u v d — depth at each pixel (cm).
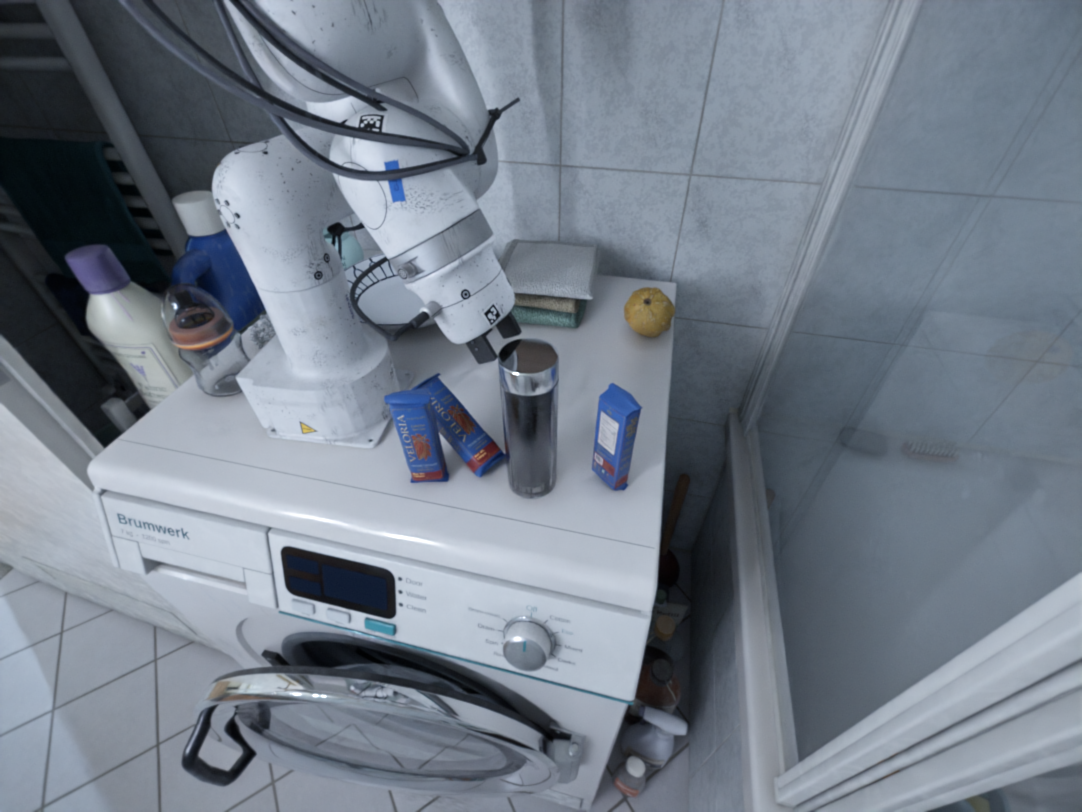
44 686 112.7
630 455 45.8
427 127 31.6
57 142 85.8
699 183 73.8
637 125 70.7
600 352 65.7
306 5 26.6
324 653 78.6
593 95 69.5
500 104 73.0
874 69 58.0
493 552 44.1
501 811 95.9
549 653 45.9
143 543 53.7
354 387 50.3
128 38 79.4
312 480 49.9
